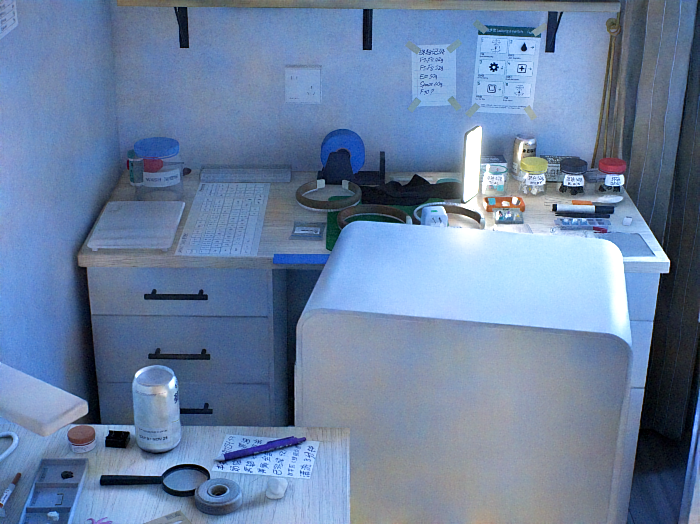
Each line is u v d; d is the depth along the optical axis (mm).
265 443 1671
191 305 2348
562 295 1826
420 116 2749
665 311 2895
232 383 2428
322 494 1559
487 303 1796
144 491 1560
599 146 2780
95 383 2539
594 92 2725
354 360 1803
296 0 2477
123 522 1496
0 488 1561
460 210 2501
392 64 2697
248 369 2410
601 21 2655
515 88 2720
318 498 1550
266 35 2669
